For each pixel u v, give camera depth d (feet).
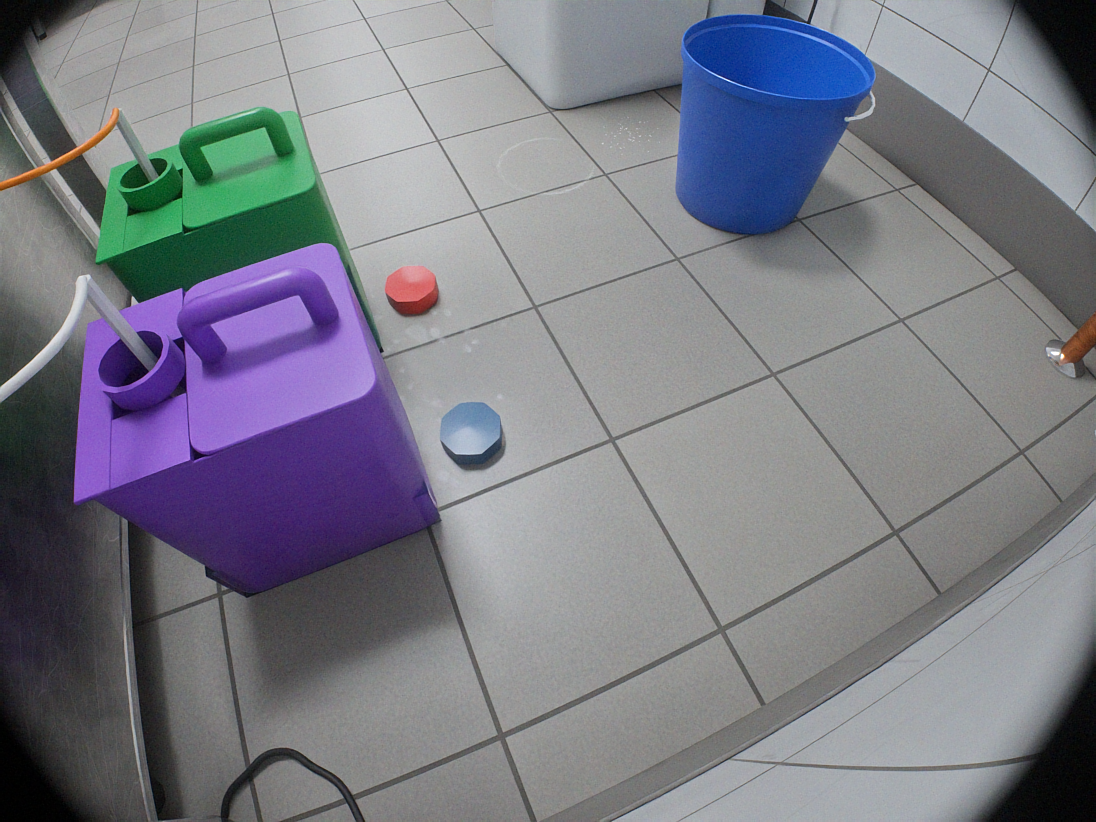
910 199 2.473
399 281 2.129
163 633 1.475
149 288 1.420
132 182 1.437
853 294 2.129
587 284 2.194
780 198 2.143
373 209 2.507
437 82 3.181
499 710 1.363
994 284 2.153
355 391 1.040
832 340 2.000
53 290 1.474
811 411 1.832
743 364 1.950
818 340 2.002
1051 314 2.055
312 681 1.408
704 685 1.379
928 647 0.935
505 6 2.962
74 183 1.676
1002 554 1.414
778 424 1.808
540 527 1.636
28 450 1.163
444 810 1.235
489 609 1.508
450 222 2.435
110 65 3.781
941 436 1.758
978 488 1.646
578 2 2.476
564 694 1.381
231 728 1.337
